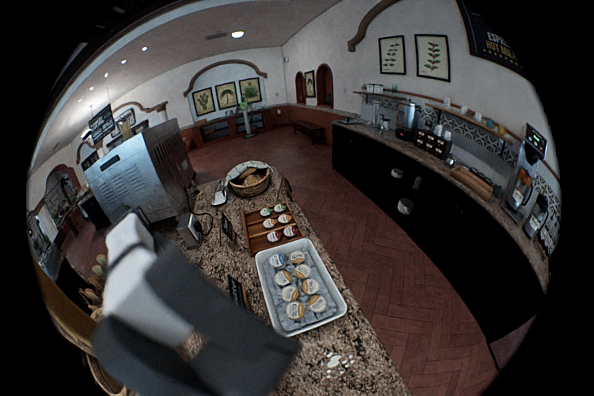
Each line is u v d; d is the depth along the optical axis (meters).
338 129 2.380
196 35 1.998
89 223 2.360
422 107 1.387
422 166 1.720
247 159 3.796
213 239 0.647
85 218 2.304
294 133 5.301
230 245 0.618
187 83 4.200
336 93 2.984
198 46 2.690
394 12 0.784
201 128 5.392
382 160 1.740
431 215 1.218
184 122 5.047
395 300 1.095
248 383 0.053
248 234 0.624
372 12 1.013
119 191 0.418
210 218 0.759
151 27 0.812
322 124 4.051
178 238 0.658
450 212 0.993
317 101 3.814
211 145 5.525
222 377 0.052
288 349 0.077
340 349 0.302
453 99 0.932
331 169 3.017
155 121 4.522
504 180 0.613
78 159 2.768
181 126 5.083
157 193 0.505
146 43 1.188
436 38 0.620
